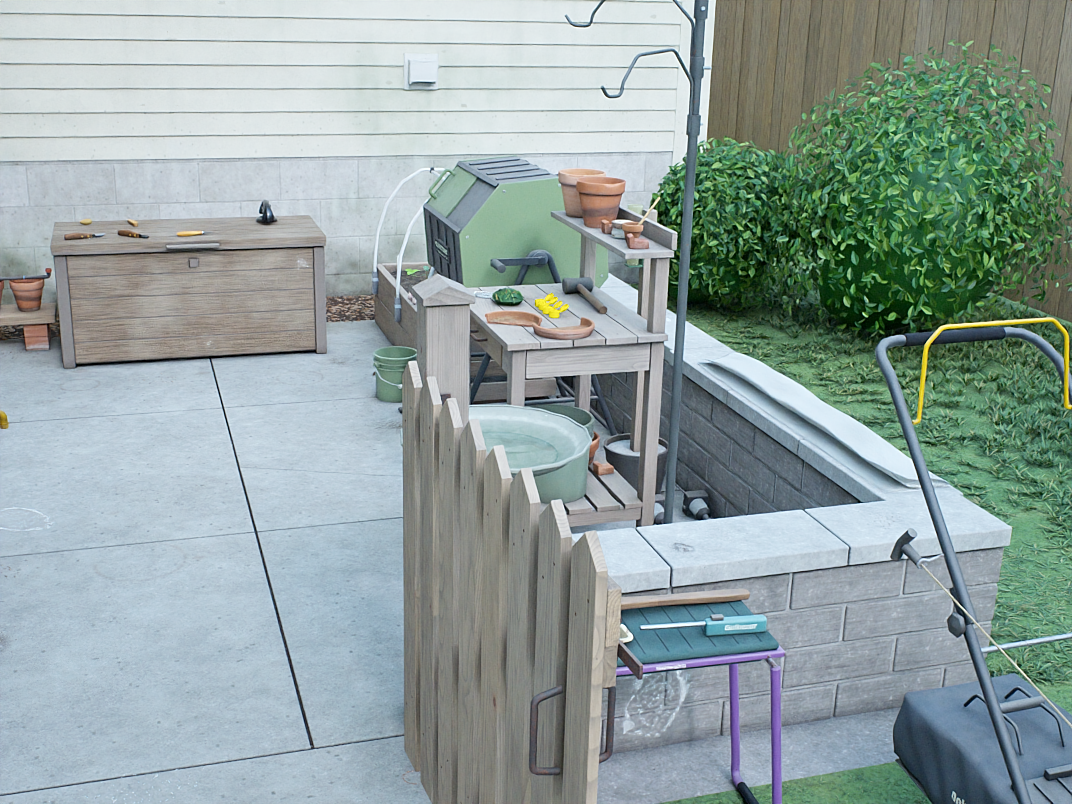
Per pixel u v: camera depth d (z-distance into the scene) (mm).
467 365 2600
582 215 4033
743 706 3017
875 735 3047
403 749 2937
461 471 2232
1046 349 2665
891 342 2588
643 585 2813
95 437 4800
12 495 4262
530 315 3737
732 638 2505
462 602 2299
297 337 5859
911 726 2627
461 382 2608
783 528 3037
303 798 2754
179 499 4268
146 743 2932
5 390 5291
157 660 3281
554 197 4450
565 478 3783
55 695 3113
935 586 3084
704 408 4249
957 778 2497
